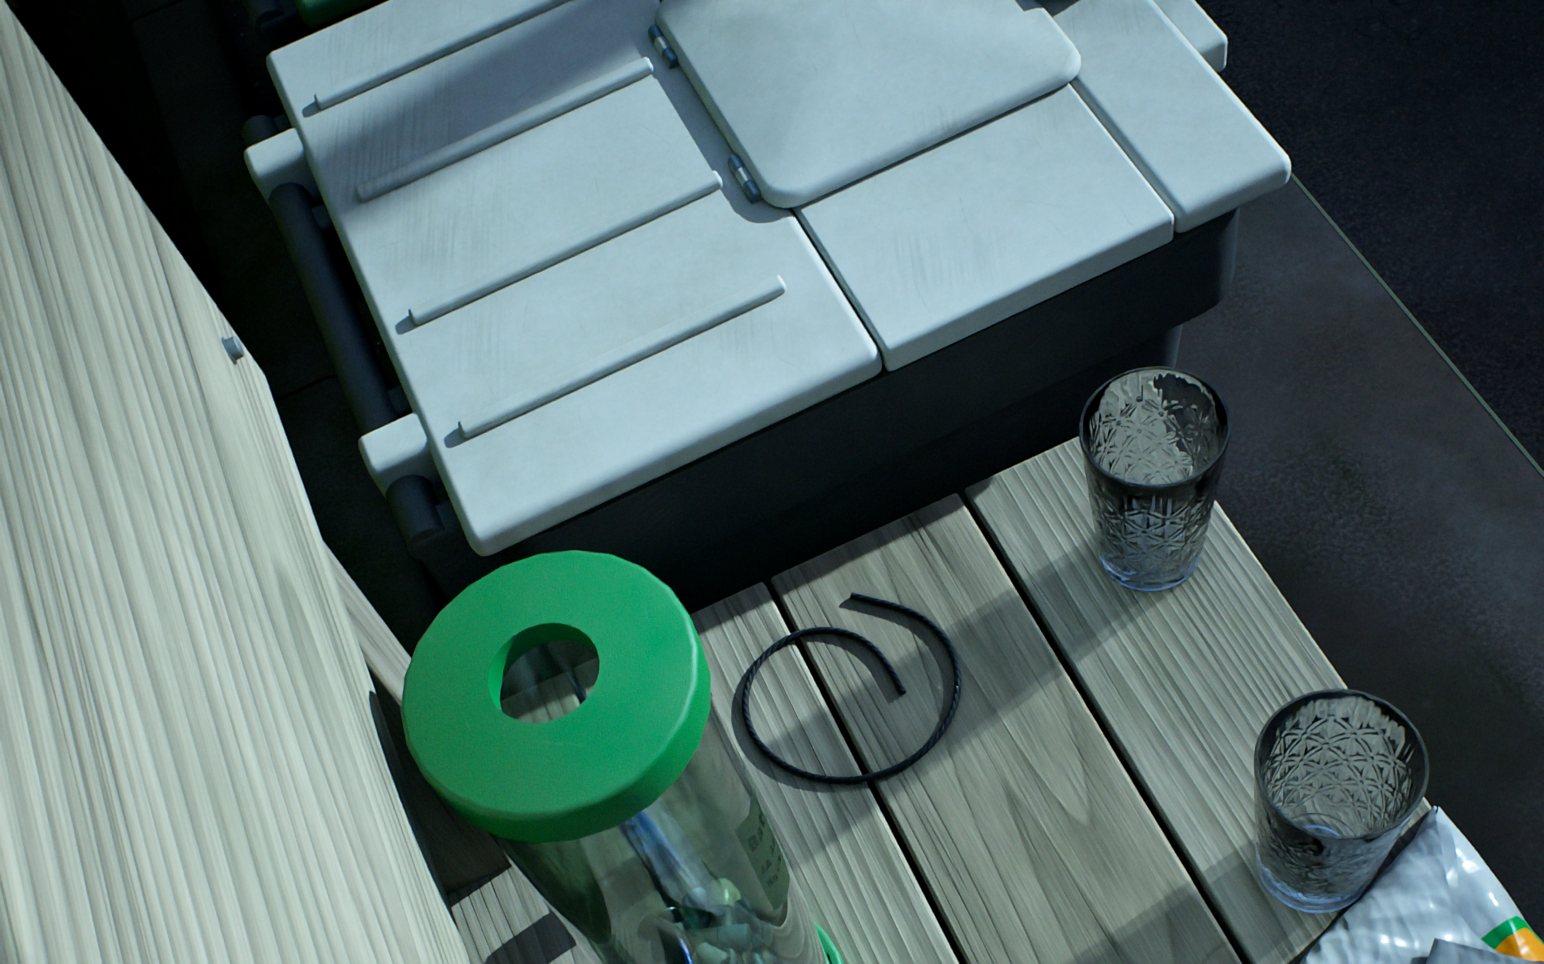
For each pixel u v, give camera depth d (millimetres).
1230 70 2331
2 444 334
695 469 956
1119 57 1012
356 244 1038
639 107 1055
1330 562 1956
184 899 318
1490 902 858
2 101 463
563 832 554
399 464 962
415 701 570
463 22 1117
